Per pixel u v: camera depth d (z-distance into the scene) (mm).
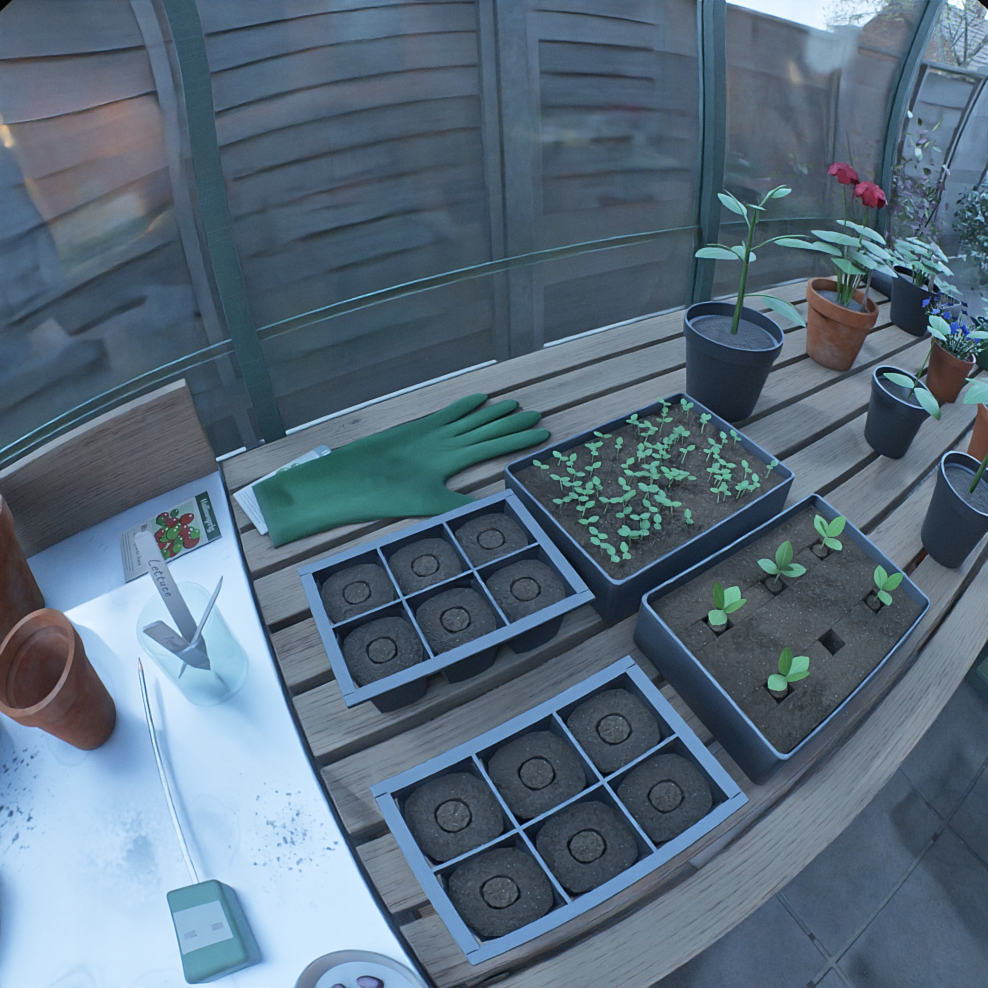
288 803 330
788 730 313
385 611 384
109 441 488
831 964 708
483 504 447
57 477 469
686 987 721
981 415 504
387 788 290
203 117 373
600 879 253
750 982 708
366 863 303
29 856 271
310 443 605
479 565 415
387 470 558
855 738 336
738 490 469
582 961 250
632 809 282
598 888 243
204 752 353
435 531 435
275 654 442
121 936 242
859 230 552
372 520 516
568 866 260
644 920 267
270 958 245
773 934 769
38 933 241
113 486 516
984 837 816
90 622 433
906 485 522
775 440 581
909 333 792
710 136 653
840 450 567
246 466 582
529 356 714
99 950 236
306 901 279
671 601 393
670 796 285
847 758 326
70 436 461
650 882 286
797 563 410
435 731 372
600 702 333
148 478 536
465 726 374
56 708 285
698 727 363
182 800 322
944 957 692
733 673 348
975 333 456
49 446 453
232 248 474
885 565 396
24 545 478
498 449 570
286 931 260
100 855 278
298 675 404
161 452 529
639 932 261
